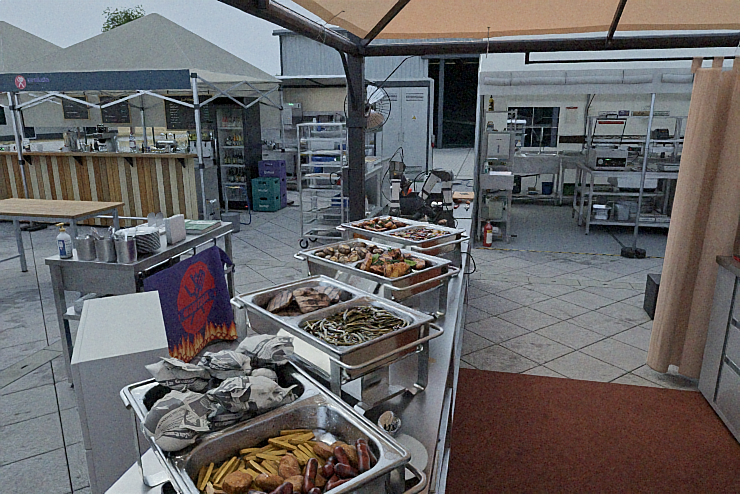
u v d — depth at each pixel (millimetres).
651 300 4340
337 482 854
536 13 2757
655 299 4259
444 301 2110
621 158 6947
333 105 13494
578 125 9798
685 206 3045
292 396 1123
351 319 1565
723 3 2553
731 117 2922
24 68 7201
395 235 2522
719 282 2939
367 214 3121
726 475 2467
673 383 3314
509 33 2949
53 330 4154
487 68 6169
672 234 3149
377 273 1971
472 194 5036
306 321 1500
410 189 3977
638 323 4255
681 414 2965
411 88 12191
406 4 2764
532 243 6836
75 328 4192
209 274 3791
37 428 2862
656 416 2946
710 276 3097
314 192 6993
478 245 6743
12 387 3294
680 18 2696
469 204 4654
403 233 2573
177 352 3399
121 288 3075
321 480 884
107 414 2067
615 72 5767
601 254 6296
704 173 3110
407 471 1179
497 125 10123
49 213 4730
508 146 7131
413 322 1476
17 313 4511
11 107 7296
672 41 2832
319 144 11231
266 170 9221
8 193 8086
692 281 3278
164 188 7458
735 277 2759
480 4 2730
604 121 7124
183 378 1091
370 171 7369
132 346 2111
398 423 1332
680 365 3309
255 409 1021
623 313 4466
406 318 1545
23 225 8056
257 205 9087
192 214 7463
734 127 2915
